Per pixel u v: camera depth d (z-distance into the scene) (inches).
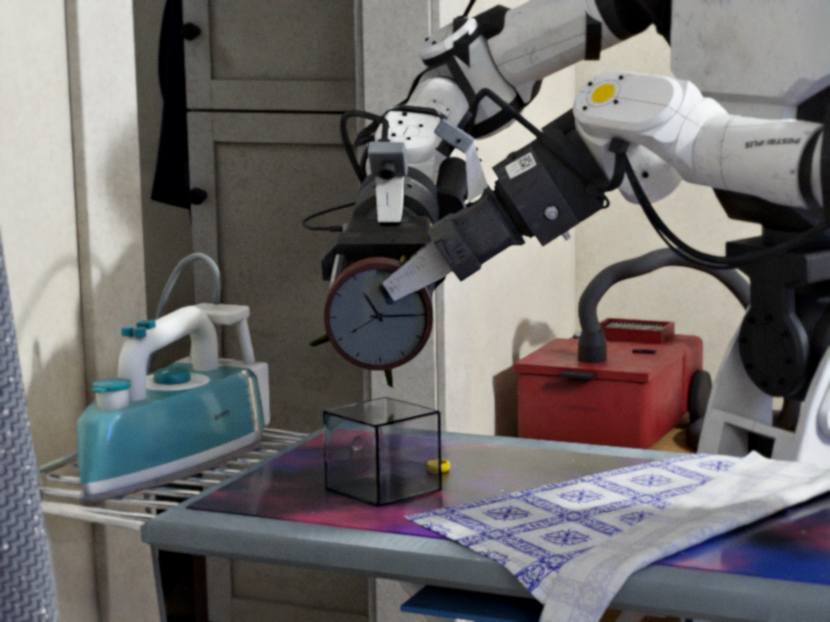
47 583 36.64
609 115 62.09
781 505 61.58
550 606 55.95
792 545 58.27
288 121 130.61
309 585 137.47
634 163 63.65
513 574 56.77
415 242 68.37
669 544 57.40
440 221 64.98
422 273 64.18
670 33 78.05
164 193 149.68
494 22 82.22
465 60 81.90
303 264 132.60
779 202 59.55
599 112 62.44
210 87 132.71
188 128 134.10
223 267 135.43
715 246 138.38
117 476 66.80
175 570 156.26
